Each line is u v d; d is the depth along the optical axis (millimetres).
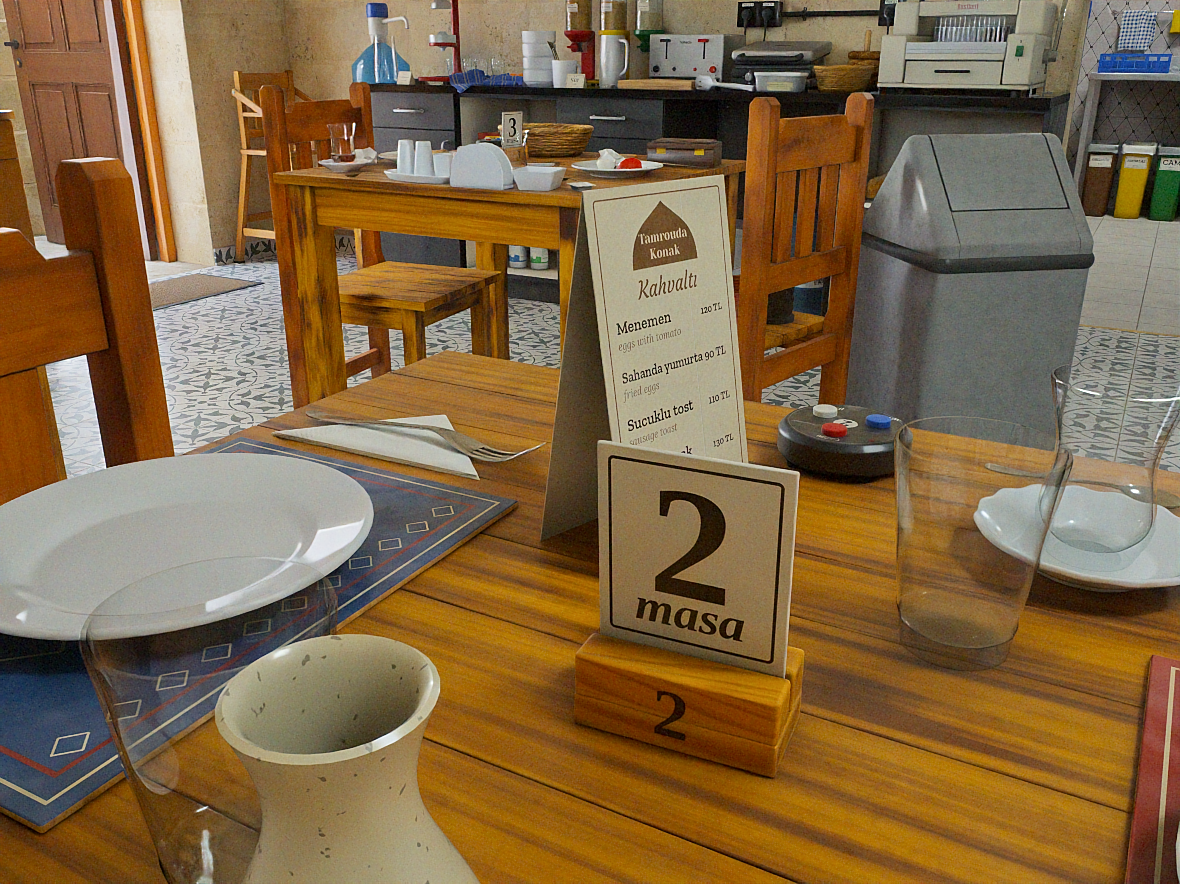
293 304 2565
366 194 2141
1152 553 519
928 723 397
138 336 762
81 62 5015
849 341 2242
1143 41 6686
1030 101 3137
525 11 4530
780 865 328
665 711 376
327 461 640
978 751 382
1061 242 2032
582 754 379
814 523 567
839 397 2272
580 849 334
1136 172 6537
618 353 480
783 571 355
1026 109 3202
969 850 334
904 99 3312
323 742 212
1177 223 6482
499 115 4469
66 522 529
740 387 546
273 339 3788
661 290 497
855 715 402
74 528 528
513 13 4562
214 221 5035
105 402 781
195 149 4896
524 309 4246
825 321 2243
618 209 472
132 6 4738
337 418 712
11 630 412
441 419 715
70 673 421
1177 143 6691
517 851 333
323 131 2578
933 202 2023
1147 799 351
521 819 347
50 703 401
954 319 2046
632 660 381
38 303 702
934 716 402
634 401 491
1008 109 3226
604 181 2083
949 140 2082
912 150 2073
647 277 489
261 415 2994
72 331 727
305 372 2625
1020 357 2106
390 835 195
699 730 373
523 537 549
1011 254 2020
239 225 5086
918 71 3359
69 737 381
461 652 443
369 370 3422
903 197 2114
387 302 2442
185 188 5013
